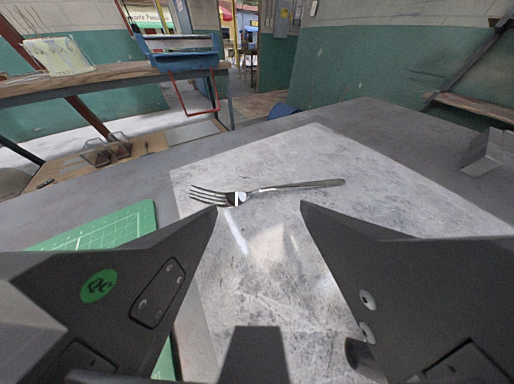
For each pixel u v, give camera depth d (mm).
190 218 69
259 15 2303
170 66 748
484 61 731
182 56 745
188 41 739
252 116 2344
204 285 85
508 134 204
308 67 1770
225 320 75
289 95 2265
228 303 80
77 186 142
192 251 66
